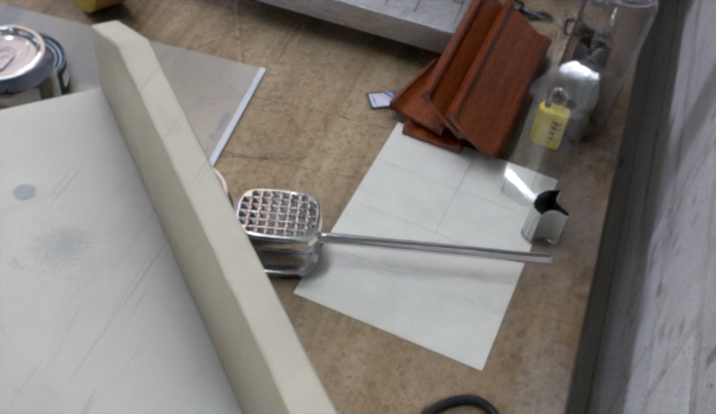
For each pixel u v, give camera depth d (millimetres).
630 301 852
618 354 827
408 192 821
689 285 638
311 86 908
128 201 477
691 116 847
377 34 923
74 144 501
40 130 506
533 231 781
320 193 811
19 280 436
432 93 824
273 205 726
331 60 939
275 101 888
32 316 423
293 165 831
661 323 690
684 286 653
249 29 961
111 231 462
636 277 861
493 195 829
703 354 545
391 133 872
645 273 821
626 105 936
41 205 469
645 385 677
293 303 726
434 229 794
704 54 884
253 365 344
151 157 431
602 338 950
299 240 705
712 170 683
